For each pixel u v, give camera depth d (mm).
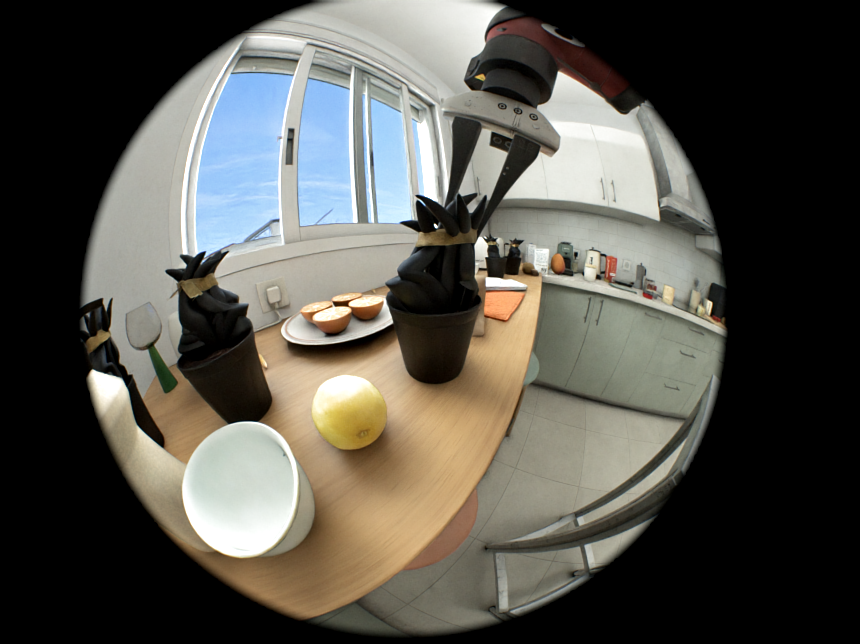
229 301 129
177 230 163
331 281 546
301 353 271
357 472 101
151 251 113
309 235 467
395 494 85
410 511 72
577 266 1006
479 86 83
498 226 1480
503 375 191
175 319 116
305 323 365
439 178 925
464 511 186
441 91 672
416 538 52
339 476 96
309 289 495
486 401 159
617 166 336
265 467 76
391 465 108
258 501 51
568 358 917
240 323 134
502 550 176
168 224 136
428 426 142
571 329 870
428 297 161
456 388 184
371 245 626
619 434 441
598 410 717
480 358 229
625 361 574
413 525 61
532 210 1199
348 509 71
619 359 614
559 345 954
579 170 592
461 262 144
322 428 97
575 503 269
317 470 98
